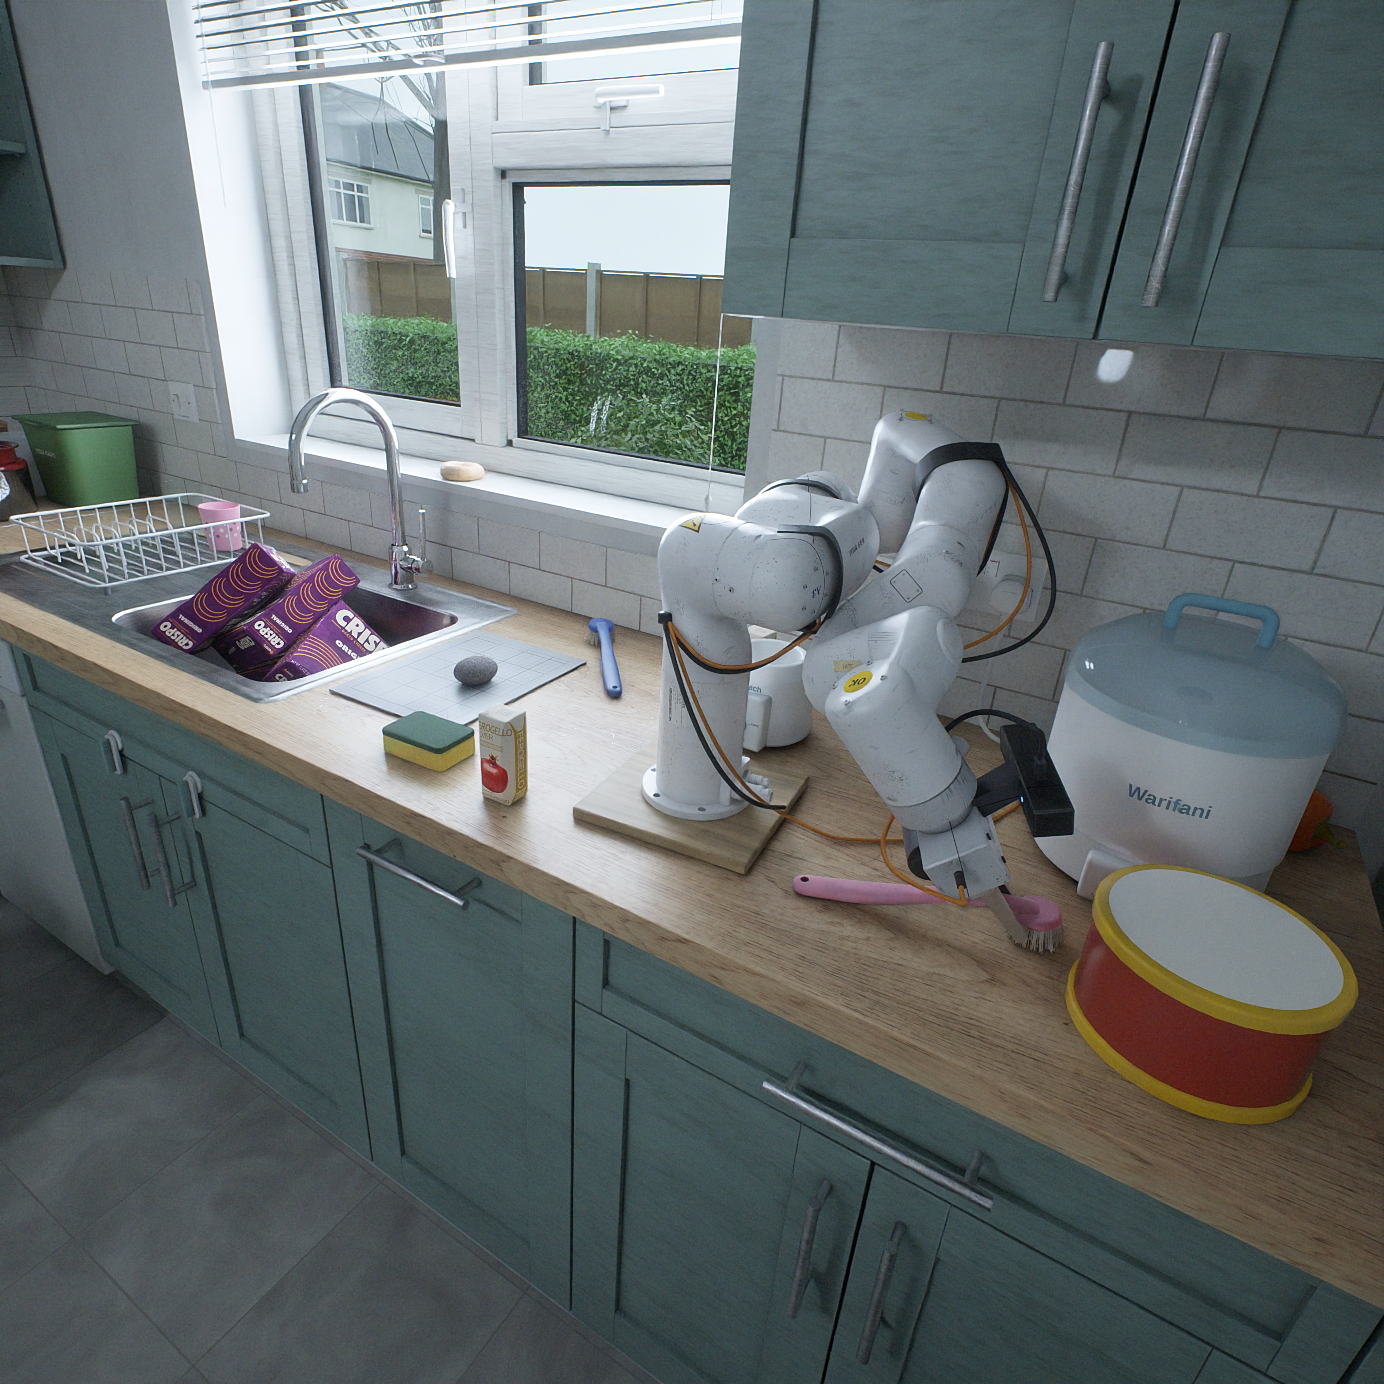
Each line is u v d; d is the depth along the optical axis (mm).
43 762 1485
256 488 1876
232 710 1071
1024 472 1043
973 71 675
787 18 725
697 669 829
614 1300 1066
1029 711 1138
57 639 1240
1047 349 987
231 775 1154
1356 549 898
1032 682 1123
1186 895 676
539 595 1537
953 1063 631
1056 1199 669
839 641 728
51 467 1907
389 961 1096
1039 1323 721
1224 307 635
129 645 1231
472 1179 1175
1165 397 942
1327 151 584
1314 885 876
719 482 1468
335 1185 1432
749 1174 857
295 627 1357
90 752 1361
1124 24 612
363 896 1060
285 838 1117
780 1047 774
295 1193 1415
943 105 693
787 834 897
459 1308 1271
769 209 785
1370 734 946
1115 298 669
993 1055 639
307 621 1373
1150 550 1000
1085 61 630
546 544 1488
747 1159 851
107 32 1654
